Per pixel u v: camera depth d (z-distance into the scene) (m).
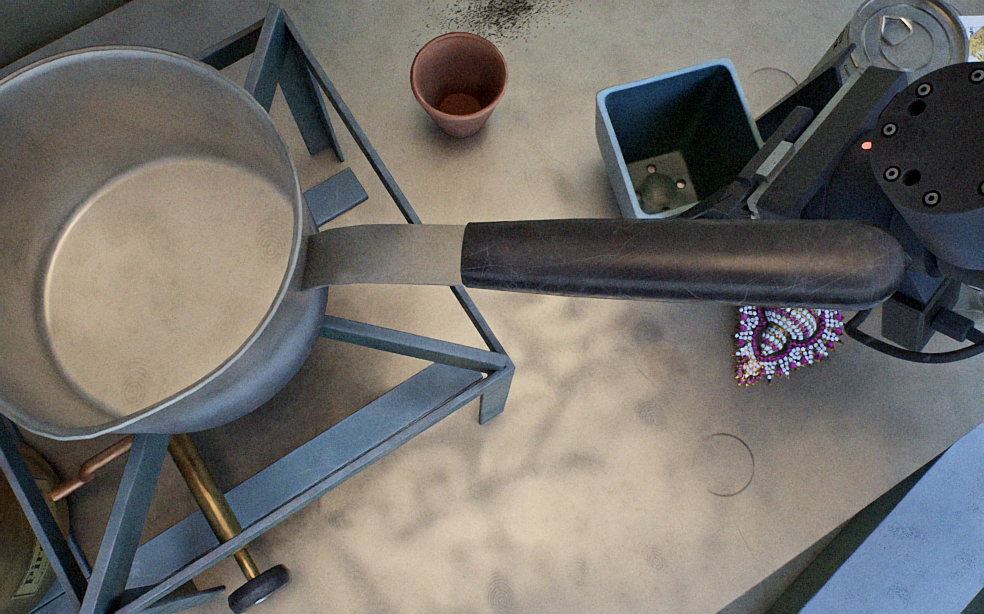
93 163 0.404
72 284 0.411
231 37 0.459
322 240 0.343
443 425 0.582
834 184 0.431
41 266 0.409
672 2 0.660
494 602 0.558
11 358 0.359
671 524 0.573
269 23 0.448
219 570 0.556
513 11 0.653
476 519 0.569
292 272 0.321
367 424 0.574
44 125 0.364
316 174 0.619
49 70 0.339
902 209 0.340
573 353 0.596
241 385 0.350
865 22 0.572
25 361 0.371
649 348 0.599
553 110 0.636
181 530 0.555
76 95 0.359
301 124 0.574
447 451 0.578
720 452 0.585
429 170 0.622
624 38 0.651
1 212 0.371
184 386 0.402
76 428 0.309
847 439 0.590
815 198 0.438
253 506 0.560
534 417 0.586
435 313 0.599
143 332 0.407
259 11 0.646
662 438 0.585
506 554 0.565
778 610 1.170
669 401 0.591
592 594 0.561
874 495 0.582
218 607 0.551
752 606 1.206
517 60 0.644
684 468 0.581
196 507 0.565
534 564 0.564
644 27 0.654
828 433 0.590
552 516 0.571
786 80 0.648
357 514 0.567
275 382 0.384
